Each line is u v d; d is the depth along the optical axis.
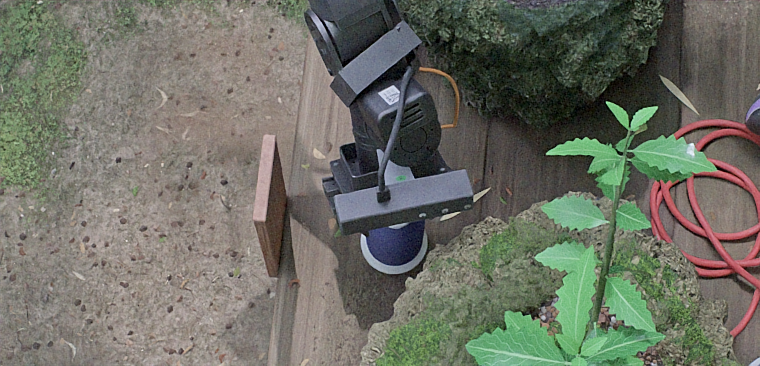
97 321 2.290
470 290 1.340
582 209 1.205
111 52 2.417
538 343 1.212
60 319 2.291
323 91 1.668
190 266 2.317
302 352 1.585
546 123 1.566
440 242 1.620
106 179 2.356
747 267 1.614
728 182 1.642
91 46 2.421
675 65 1.681
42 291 2.304
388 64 1.369
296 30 2.430
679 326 1.366
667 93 1.671
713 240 1.606
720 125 1.654
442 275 1.381
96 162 2.363
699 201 1.635
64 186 2.352
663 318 1.360
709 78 1.677
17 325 2.287
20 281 2.307
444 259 1.414
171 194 2.350
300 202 1.631
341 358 1.583
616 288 1.206
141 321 2.291
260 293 2.305
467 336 1.323
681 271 1.427
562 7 1.442
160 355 2.277
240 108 2.391
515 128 1.658
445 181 1.376
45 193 2.350
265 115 2.383
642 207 1.633
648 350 1.353
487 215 1.629
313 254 1.615
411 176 1.388
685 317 1.376
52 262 2.317
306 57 1.680
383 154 1.430
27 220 2.337
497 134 1.656
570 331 1.203
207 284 2.309
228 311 2.297
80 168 2.360
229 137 2.378
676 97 1.670
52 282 2.306
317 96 1.666
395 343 1.350
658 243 1.433
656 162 1.147
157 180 2.357
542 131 1.657
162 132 2.380
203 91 2.400
